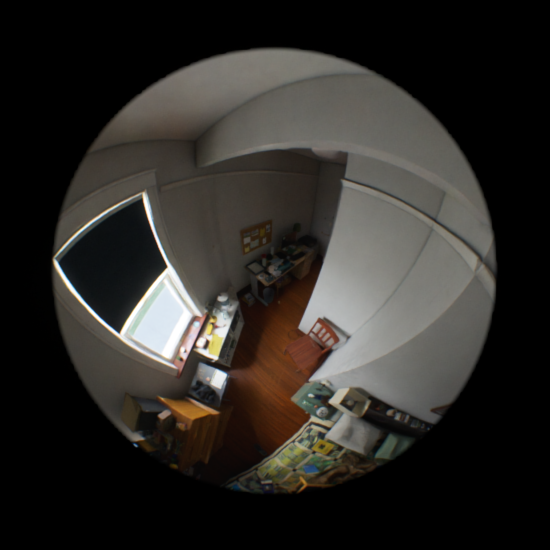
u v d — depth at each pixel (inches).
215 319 67.09
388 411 16.98
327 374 42.95
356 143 8.52
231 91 7.07
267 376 68.63
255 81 5.24
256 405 52.82
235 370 69.89
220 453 20.56
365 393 27.15
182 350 45.91
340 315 56.08
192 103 7.30
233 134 18.70
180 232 42.02
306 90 5.99
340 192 104.17
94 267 10.69
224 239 77.93
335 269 48.17
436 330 8.33
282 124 12.19
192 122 14.83
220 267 80.74
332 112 7.22
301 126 10.99
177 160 27.51
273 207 93.58
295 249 123.84
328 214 126.66
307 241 135.41
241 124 15.91
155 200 25.85
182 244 44.58
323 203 124.07
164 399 20.98
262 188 77.12
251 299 109.60
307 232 151.94
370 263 36.46
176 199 35.06
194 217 48.07
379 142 6.60
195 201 45.61
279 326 97.58
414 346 11.98
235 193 66.22
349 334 56.37
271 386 63.44
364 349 29.86
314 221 143.34
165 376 31.34
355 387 30.05
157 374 27.50
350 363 31.69
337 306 55.27
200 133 23.84
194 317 62.84
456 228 6.73
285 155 71.92
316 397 39.45
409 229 22.42
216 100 8.83
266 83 5.91
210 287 71.45
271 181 78.53
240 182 64.13
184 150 27.85
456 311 5.30
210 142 24.89
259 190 76.47
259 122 13.82
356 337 46.10
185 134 20.56
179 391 36.64
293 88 6.38
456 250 6.74
